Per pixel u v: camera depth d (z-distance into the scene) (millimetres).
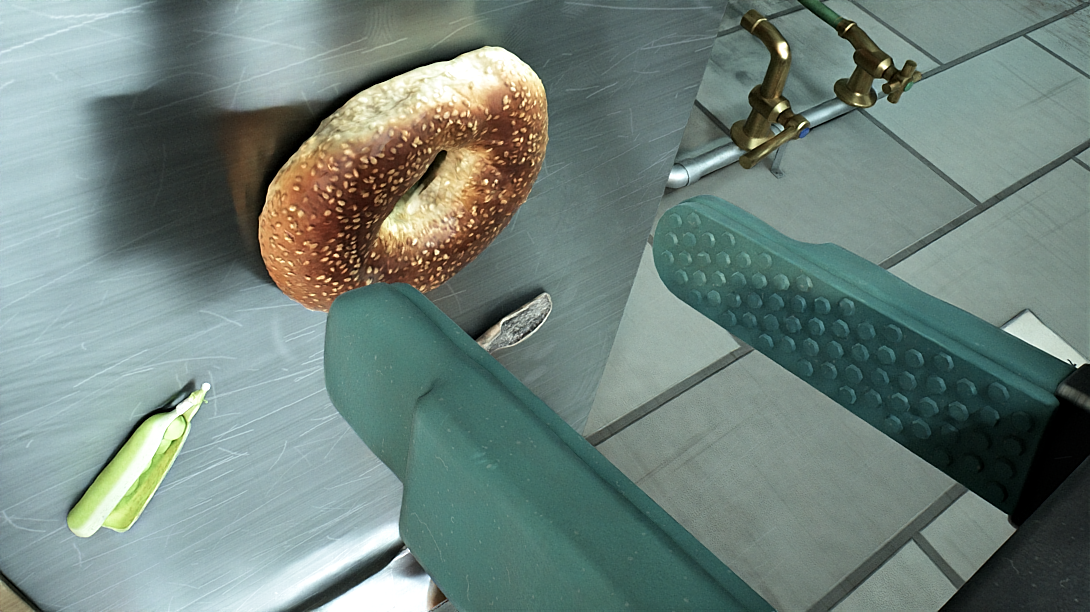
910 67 1022
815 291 152
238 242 285
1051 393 128
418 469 106
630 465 755
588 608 84
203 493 365
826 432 806
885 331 142
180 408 307
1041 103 1252
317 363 354
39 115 217
